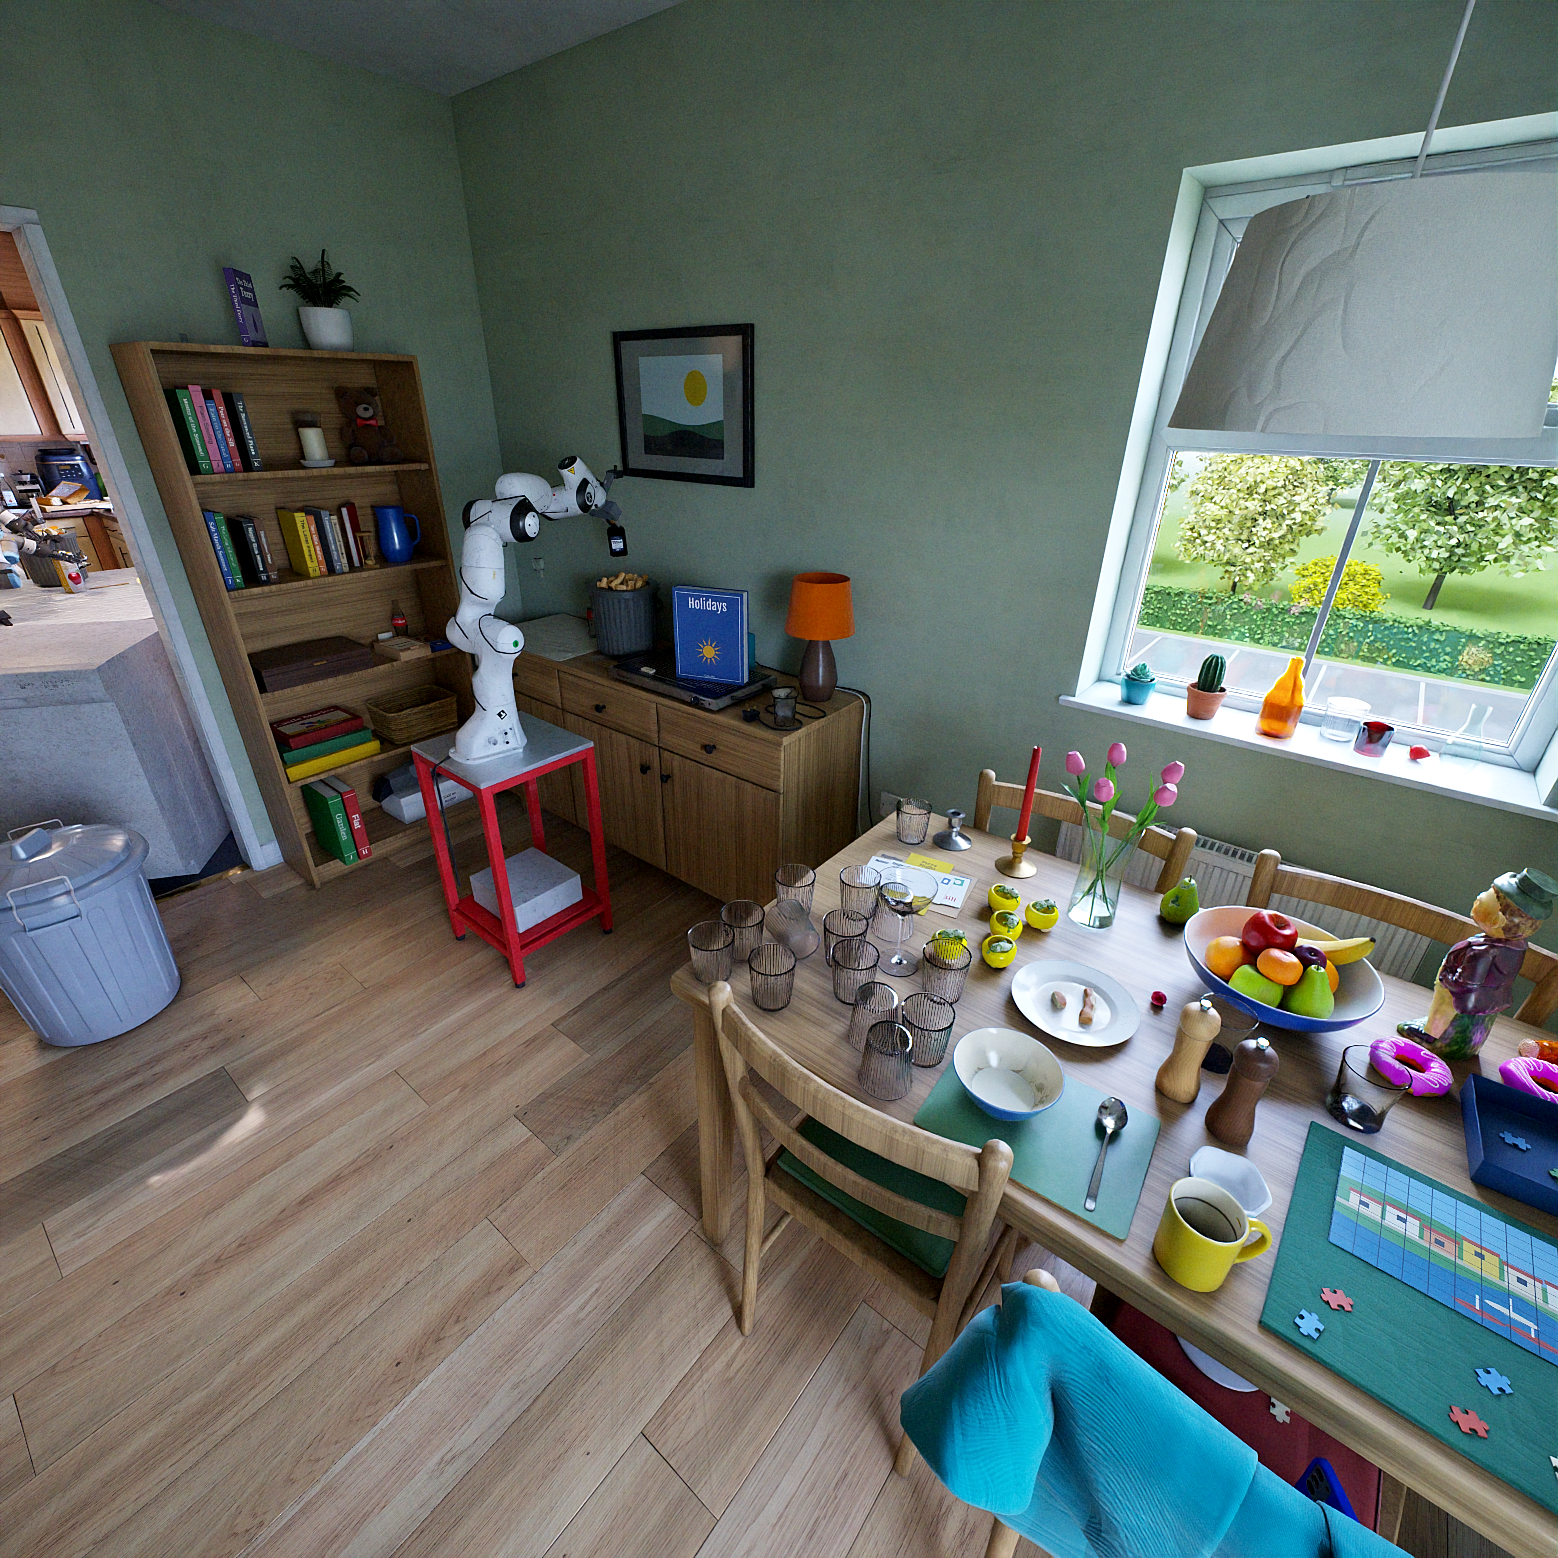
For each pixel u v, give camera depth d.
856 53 1.799
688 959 2.494
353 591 2.891
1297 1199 0.963
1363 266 0.672
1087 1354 0.699
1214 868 1.829
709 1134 1.491
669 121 2.172
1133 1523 0.669
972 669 2.167
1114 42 1.497
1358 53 1.300
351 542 2.681
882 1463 1.315
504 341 2.952
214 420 2.233
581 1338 1.484
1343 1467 0.946
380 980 2.388
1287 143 1.392
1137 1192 0.972
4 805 2.560
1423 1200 0.961
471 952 2.513
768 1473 1.301
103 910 2.034
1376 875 1.708
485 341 3.024
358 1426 1.353
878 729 2.455
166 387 2.300
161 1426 1.350
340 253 2.566
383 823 3.094
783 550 2.447
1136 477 1.857
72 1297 1.541
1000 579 2.023
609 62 2.229
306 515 2.528
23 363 5.200
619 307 2.528
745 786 2.290
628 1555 1.207
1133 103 1.510
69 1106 1.954
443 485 3.067
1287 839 1.799
